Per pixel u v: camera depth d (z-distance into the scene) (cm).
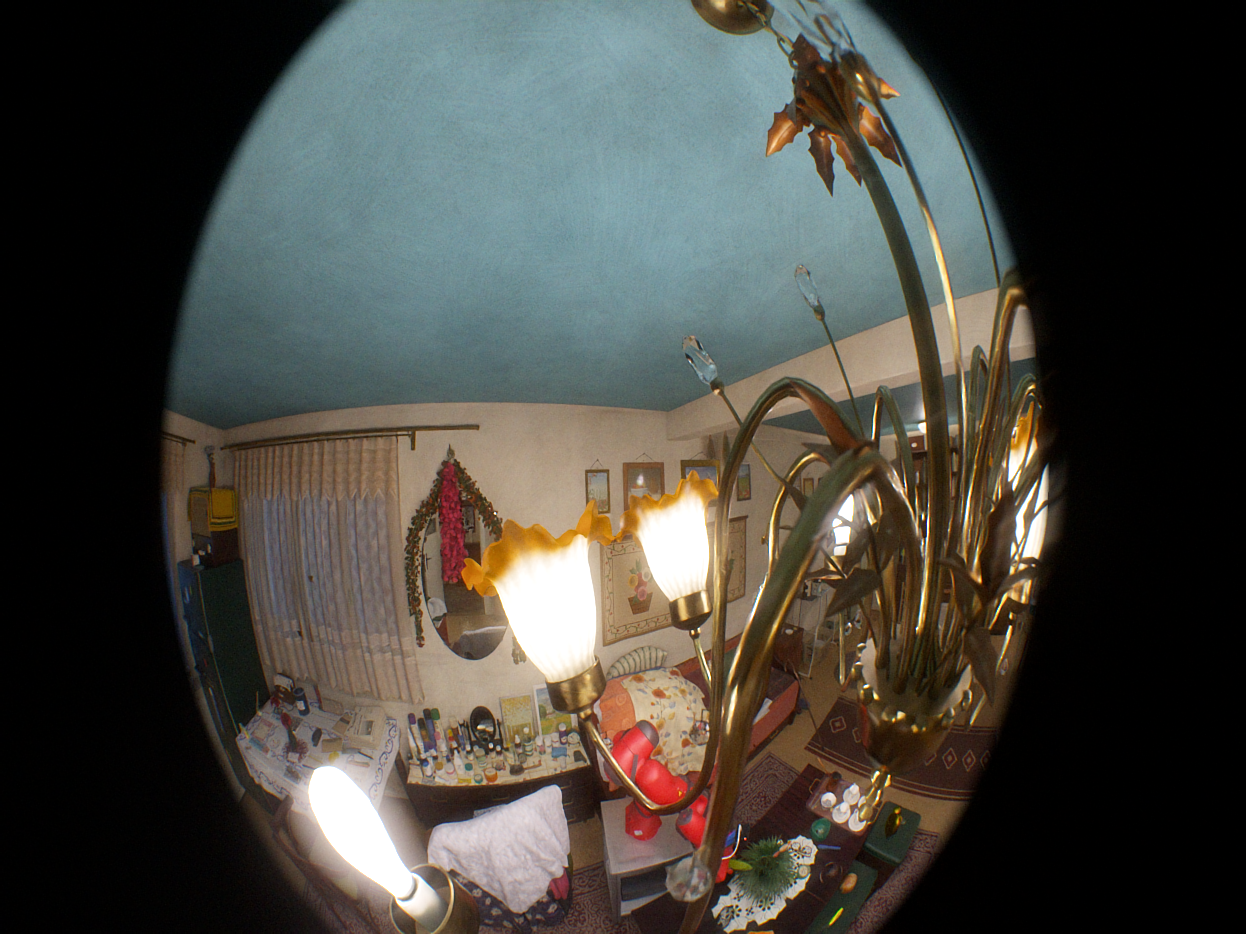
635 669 178.3
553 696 23.6
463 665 155.1
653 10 12.9
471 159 32.3
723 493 15.9
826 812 61.8
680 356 119.8
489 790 116.9
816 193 33.4
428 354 96.2
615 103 27.1
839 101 6.0
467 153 30.9
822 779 80.8
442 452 157.9
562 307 82.4
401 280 54.5
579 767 139.6
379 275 49.4
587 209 48.0
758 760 168.5
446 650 151.5
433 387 129.8
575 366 127.8
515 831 70.8
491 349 102.9
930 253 24.6
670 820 93.8
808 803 73.3
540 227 51.4
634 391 167.0
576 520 189.5
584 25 15.3
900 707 5.7
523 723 161.8
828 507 5.7
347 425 131.0
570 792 135.5
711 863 5.4
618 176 40.6
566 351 112.4
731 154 32.9
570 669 23.9
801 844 54.8
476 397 155.3
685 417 195.4
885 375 66.3
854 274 49.6
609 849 81.9
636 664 177.5
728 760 5.6
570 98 26.0
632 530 41.0
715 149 32.8
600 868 106.1
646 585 206.9
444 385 130.0
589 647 25.4
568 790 135.6
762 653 5.5
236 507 65.5
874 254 39.3
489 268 60.8
